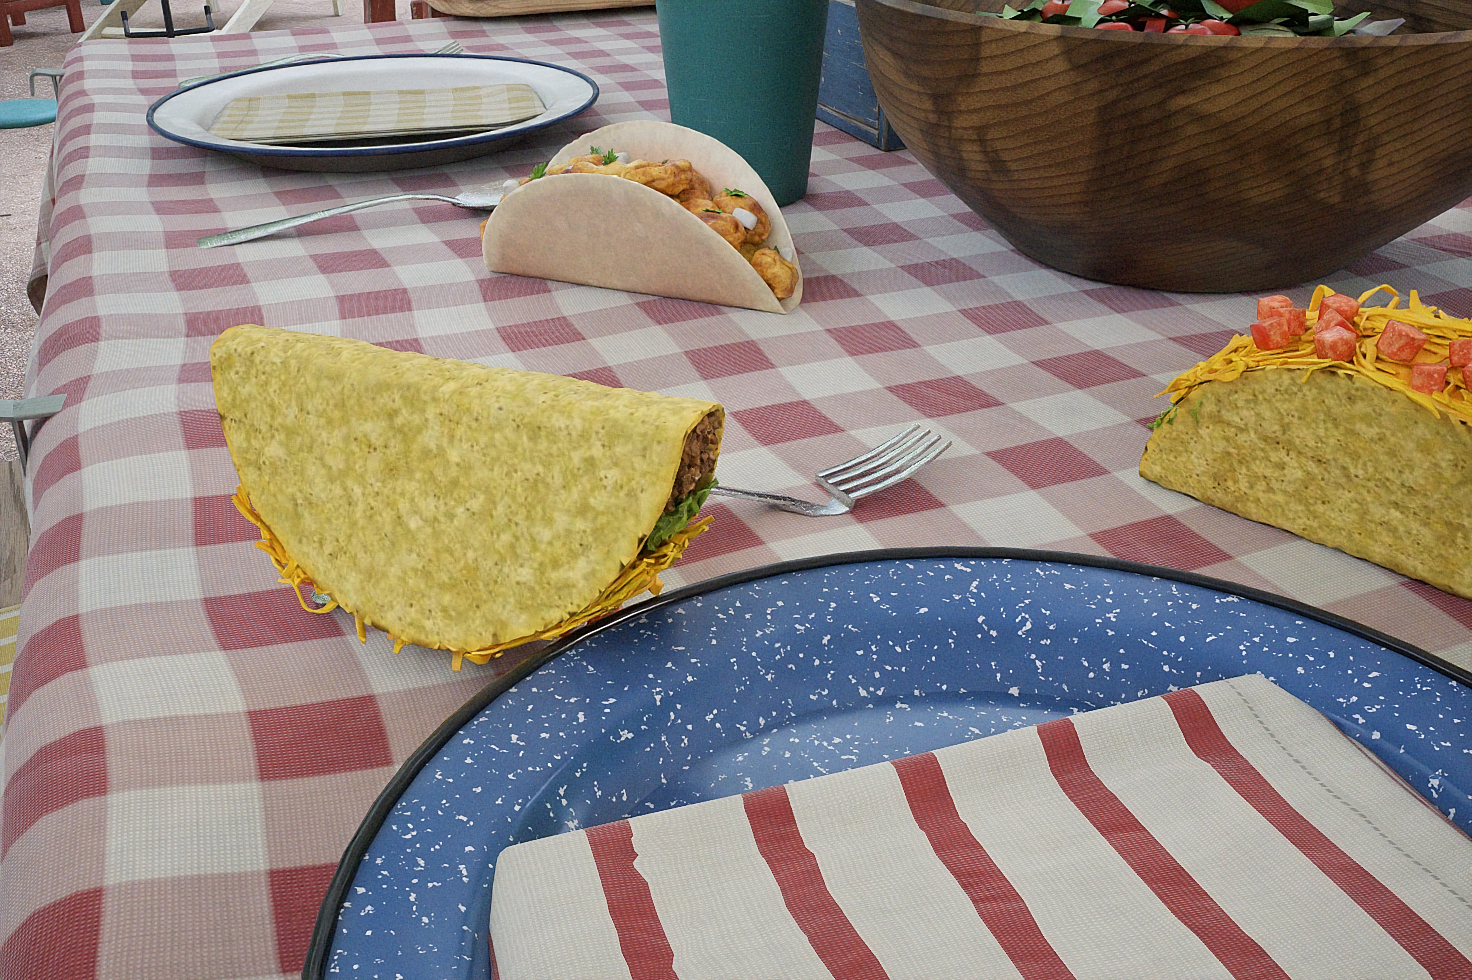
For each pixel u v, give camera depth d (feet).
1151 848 0.950
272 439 1.220
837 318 1.936
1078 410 1.665
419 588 1.165
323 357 1.191
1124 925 0.891
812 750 1.091
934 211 2.365
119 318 1.918
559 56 3.551
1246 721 1.061
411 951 0.847
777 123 2.309
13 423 1.671
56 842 1.004
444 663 1.223
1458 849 0.943
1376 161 1.694
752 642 1.139
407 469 1.157
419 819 0.946
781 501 1.450
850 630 1.161
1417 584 1.319
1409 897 0.911
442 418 1.133
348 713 1.160
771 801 0.978
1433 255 2.139
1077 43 1.670
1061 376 1.753
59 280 2.121
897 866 0.936
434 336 1.894
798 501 1.472
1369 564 1.351
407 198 2.318
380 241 2.255
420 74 3.139
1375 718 1.045
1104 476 1.517
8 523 3.512
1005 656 1.162
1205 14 1.879
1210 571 1.343
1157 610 1.166
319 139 2.687
